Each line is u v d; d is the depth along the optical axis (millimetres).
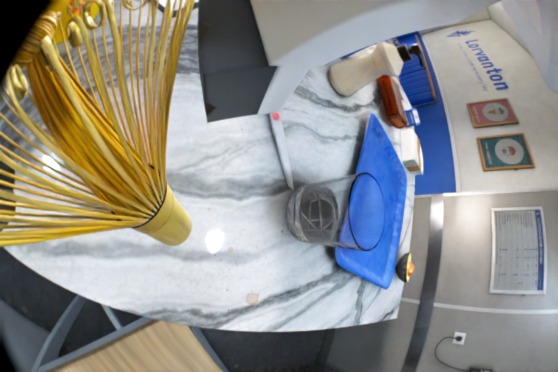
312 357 1531
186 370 205
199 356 227
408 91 2038
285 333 1331
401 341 1213
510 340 678
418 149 612
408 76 2138
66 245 71
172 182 146
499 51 1245
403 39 2583
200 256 164
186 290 151
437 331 1075
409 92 2021
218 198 180
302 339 1454
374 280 374
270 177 226
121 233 112
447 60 1844
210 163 173
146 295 122
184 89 146
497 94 1250
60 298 331
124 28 77
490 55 1350
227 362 969
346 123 351
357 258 358
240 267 194
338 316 317
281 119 238
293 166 252
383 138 453
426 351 1055
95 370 96
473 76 1504
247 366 1066
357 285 362
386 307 478
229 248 187
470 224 1210
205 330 908
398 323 1296
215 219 177
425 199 1555
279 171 236
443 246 1307
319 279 283
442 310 1121
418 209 1569
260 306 208
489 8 1128
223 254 181
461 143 1458
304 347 1466
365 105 420
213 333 940
